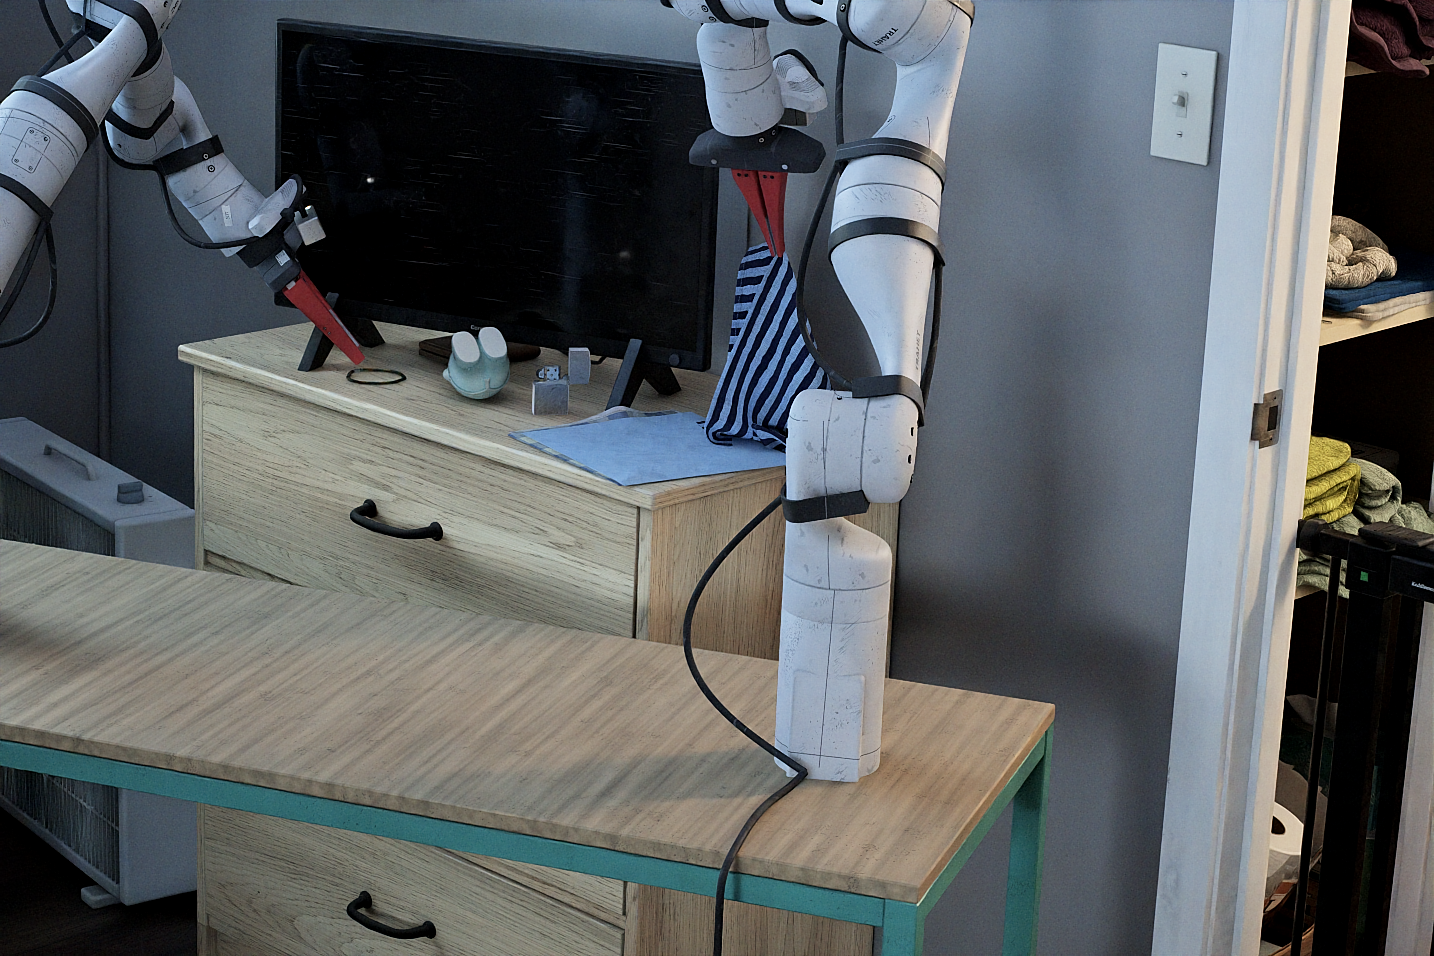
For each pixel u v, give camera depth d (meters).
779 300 3.271
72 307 4.371
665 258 3.357
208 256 4.222
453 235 3.465
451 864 3.447
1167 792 3.224
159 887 3.993
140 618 2.997
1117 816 3.296
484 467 3.292
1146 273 3.148
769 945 3.428
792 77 3.135
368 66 3.462
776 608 3.308
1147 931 3.294
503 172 3.419
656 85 3.313
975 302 3.309
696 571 3.200
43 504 4.017
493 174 3.425
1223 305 3.071
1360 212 3.828
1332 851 3.202
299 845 3.637
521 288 3.443
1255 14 2.987
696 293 3.350
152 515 3.867
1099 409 3.219
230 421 3.587
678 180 3.328
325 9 3.963
